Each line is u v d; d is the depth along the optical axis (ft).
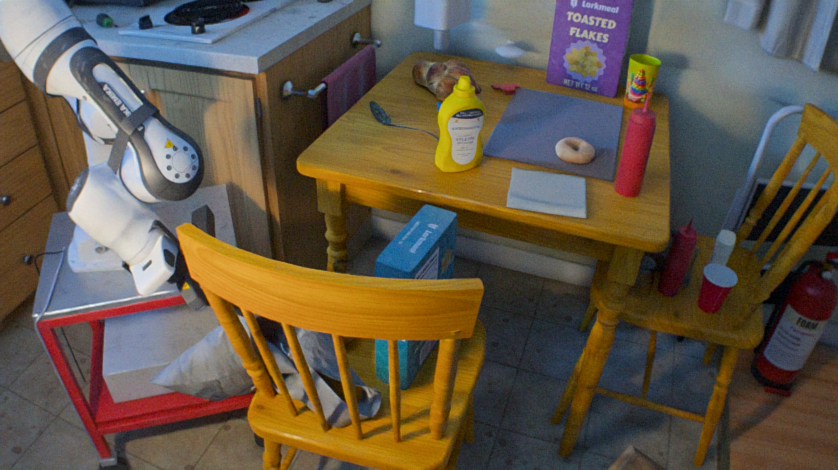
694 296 4.580
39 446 4.885
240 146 4.867
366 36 6.084
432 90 4.995
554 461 5.060
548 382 5.781
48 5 2.526
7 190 5.432
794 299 5.174
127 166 2.860
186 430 5.184
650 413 5.470
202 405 4.620
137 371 4.393
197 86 4.686
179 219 4.529
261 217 5.217
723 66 5.140
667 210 3.803
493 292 6.818
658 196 3.936
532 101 5.067
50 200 6.019
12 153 5.395
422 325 2.543
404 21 5.990
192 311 4.911
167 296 3.895
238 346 3.244
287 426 3.550
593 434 5.287
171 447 5.026
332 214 4.425
